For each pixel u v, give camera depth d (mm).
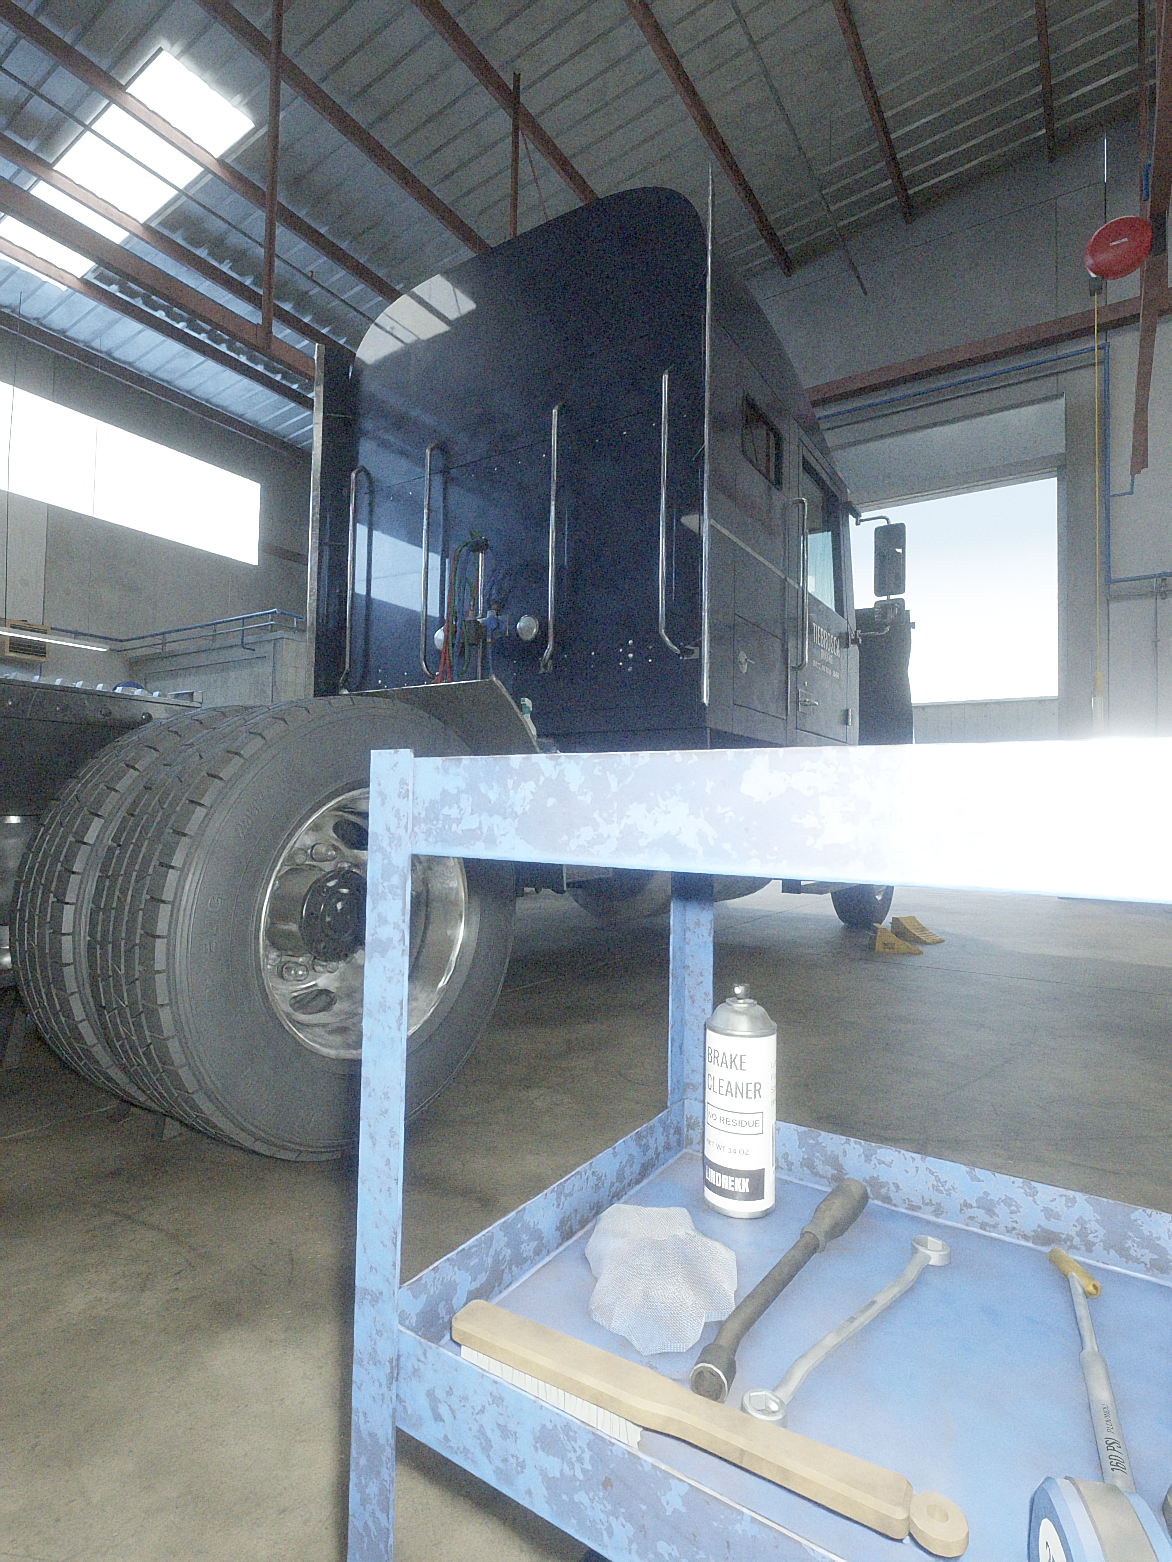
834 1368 531
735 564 3571
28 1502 958
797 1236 695
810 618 4484
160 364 11957
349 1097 1663
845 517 5105
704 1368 495
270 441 13965
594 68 7652
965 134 8570
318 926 1779
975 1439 472
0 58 7332
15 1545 902
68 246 4380
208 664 11145
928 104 8194
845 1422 484
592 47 7449
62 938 1536
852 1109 2281
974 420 8659
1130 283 8280
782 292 10379
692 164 8832
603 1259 623
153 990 1358
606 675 3582
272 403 13066
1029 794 308
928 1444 468
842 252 9965
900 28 7402
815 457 4580
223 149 8277
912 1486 439
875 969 4343
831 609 4832
